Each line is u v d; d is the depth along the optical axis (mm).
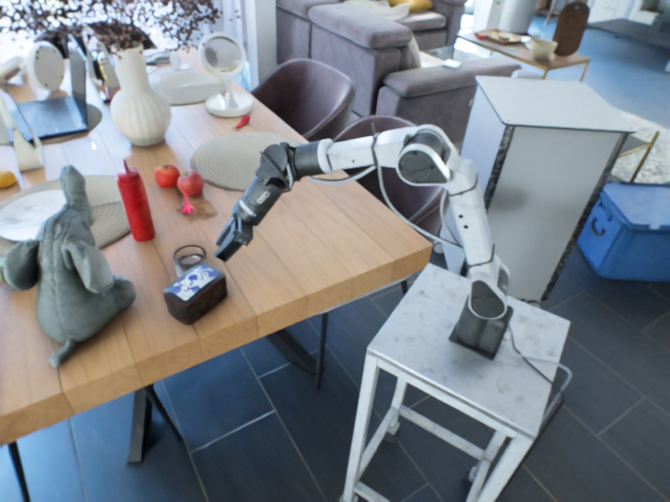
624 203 2156
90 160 1383
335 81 1994
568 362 1810
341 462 1461
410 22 4363
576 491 1422
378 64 2564
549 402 1665
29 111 1590
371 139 738
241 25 3951
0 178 1232
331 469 1442
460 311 943
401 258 1090
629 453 1526
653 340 1918
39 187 1250
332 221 1191
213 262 1046
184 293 881
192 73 2003
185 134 1546
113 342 859
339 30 2678
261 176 805
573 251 2369
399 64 2672
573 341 1895
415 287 993
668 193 2246
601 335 1928
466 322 851
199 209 1208
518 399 786
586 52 5317
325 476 1425
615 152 1505
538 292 1926
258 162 1410
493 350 851
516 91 1682
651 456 1521
